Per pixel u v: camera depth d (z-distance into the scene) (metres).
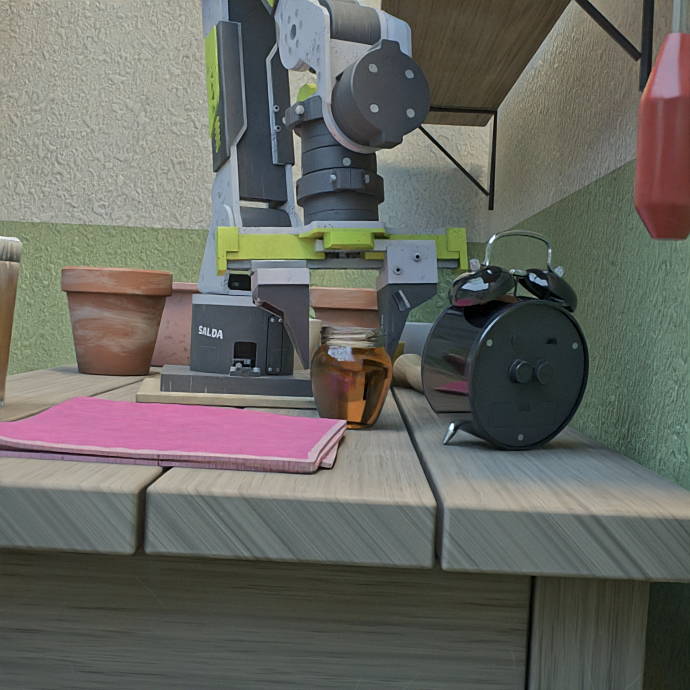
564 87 1.059
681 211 0.391
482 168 1.703
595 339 0.868
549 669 0.524
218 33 0.983
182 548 0.495
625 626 0.523
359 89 0.738
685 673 0.594
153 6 1.705
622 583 0.522
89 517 0.491
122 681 0.533
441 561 0.493
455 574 0.529
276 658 0.531
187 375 0.917
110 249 1.717
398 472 0.577
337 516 0.493
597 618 0.523
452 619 0.529
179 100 1.708
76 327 1.204
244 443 0.590
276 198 0.967
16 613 0.533
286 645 0.531
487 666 0.530
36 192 1.716
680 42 0.395
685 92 0.389
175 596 0.531
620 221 0.801
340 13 0.809
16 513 0.492
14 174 1.716
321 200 0.795
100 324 1.187
